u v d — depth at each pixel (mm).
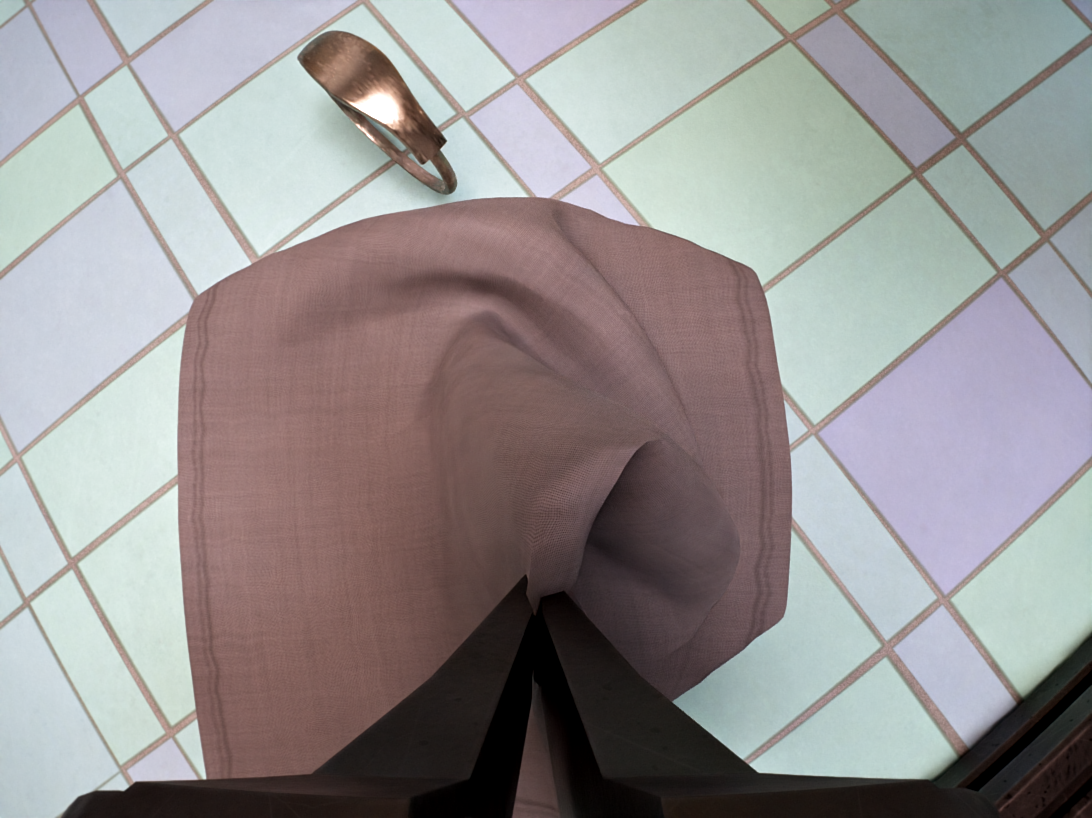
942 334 213
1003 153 221
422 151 185
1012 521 203
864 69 227
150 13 242
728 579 181
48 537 213
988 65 226
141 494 214
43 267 227
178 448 213
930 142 223
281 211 226
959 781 183
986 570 202
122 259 226
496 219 193
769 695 199
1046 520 203
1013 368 210
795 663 200
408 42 234
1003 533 203
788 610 202
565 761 90
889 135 223
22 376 222
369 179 227
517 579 134
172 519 212
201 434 213
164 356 221
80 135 235
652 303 214
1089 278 214
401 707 78
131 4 243
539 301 197
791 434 210
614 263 215
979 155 221
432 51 233
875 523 205
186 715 203
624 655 191
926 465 207
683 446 201
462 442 158
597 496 113
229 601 207
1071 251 215
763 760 196
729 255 219
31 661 207
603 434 118
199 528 211
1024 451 206
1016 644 198
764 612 195
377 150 228
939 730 195
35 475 216
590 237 215
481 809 73
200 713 202
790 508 204
